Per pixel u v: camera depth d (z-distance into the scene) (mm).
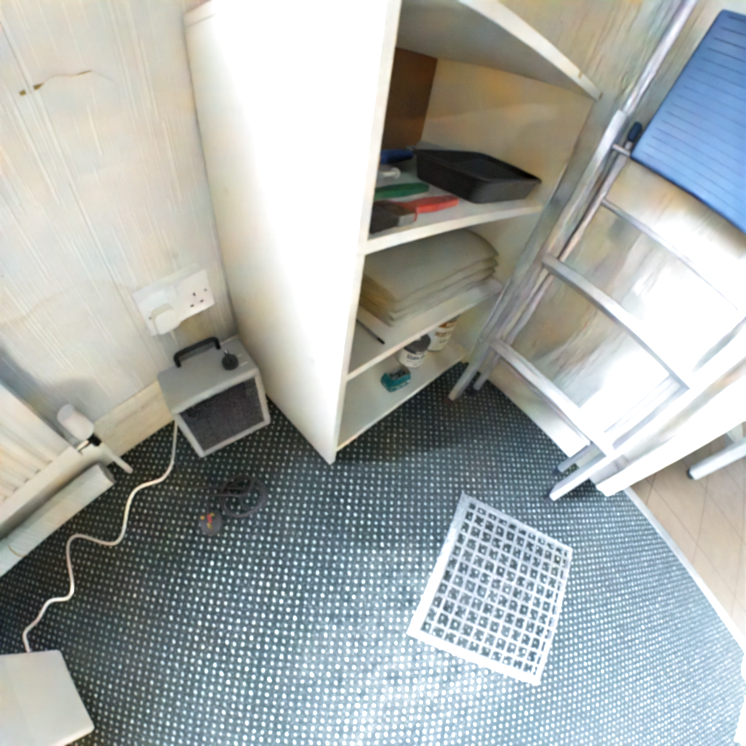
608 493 731
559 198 448
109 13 140
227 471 713
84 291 401
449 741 466
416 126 504
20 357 383
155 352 603
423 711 498
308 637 562
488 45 189
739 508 746
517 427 826
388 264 505
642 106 230
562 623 580
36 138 191
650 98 214
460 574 614
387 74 138
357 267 300
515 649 556
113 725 429
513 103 355
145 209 374
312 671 530
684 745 392
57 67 154
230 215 408
